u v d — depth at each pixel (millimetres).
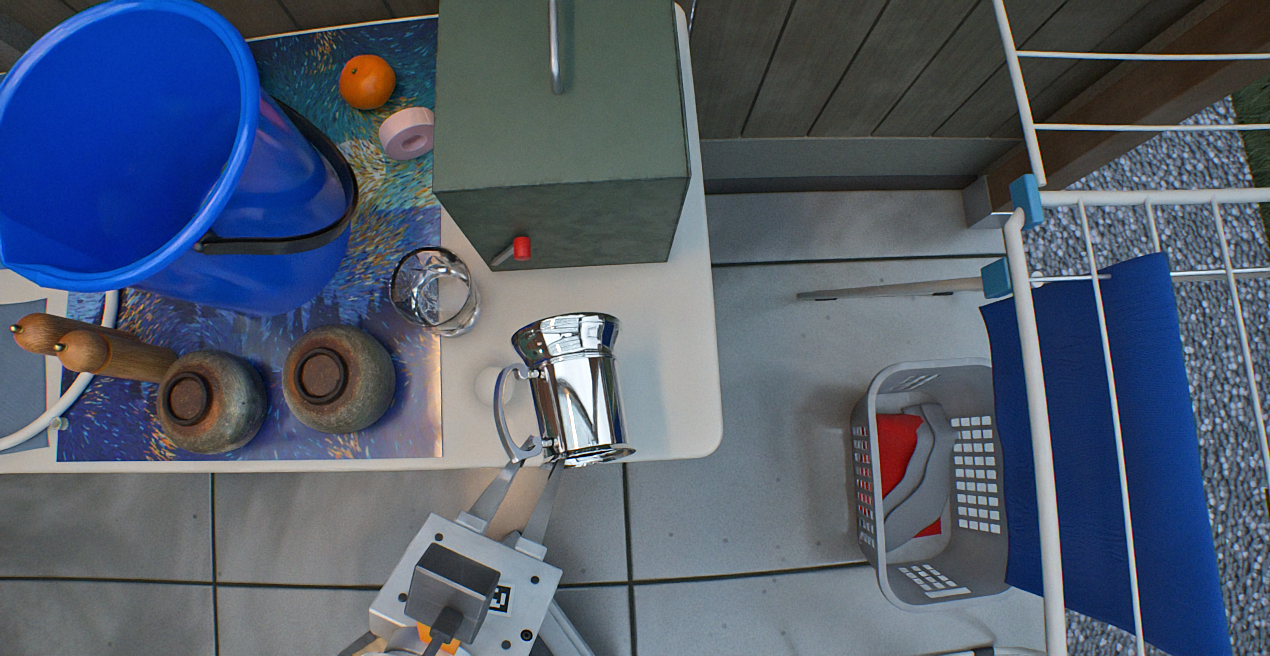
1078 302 611
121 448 676
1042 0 819
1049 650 471
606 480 1372
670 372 686
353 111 738
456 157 473
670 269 704
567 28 489
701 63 1001
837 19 882
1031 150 525
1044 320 672
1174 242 1451
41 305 707
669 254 674
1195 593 477
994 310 772
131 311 702
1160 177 1480
